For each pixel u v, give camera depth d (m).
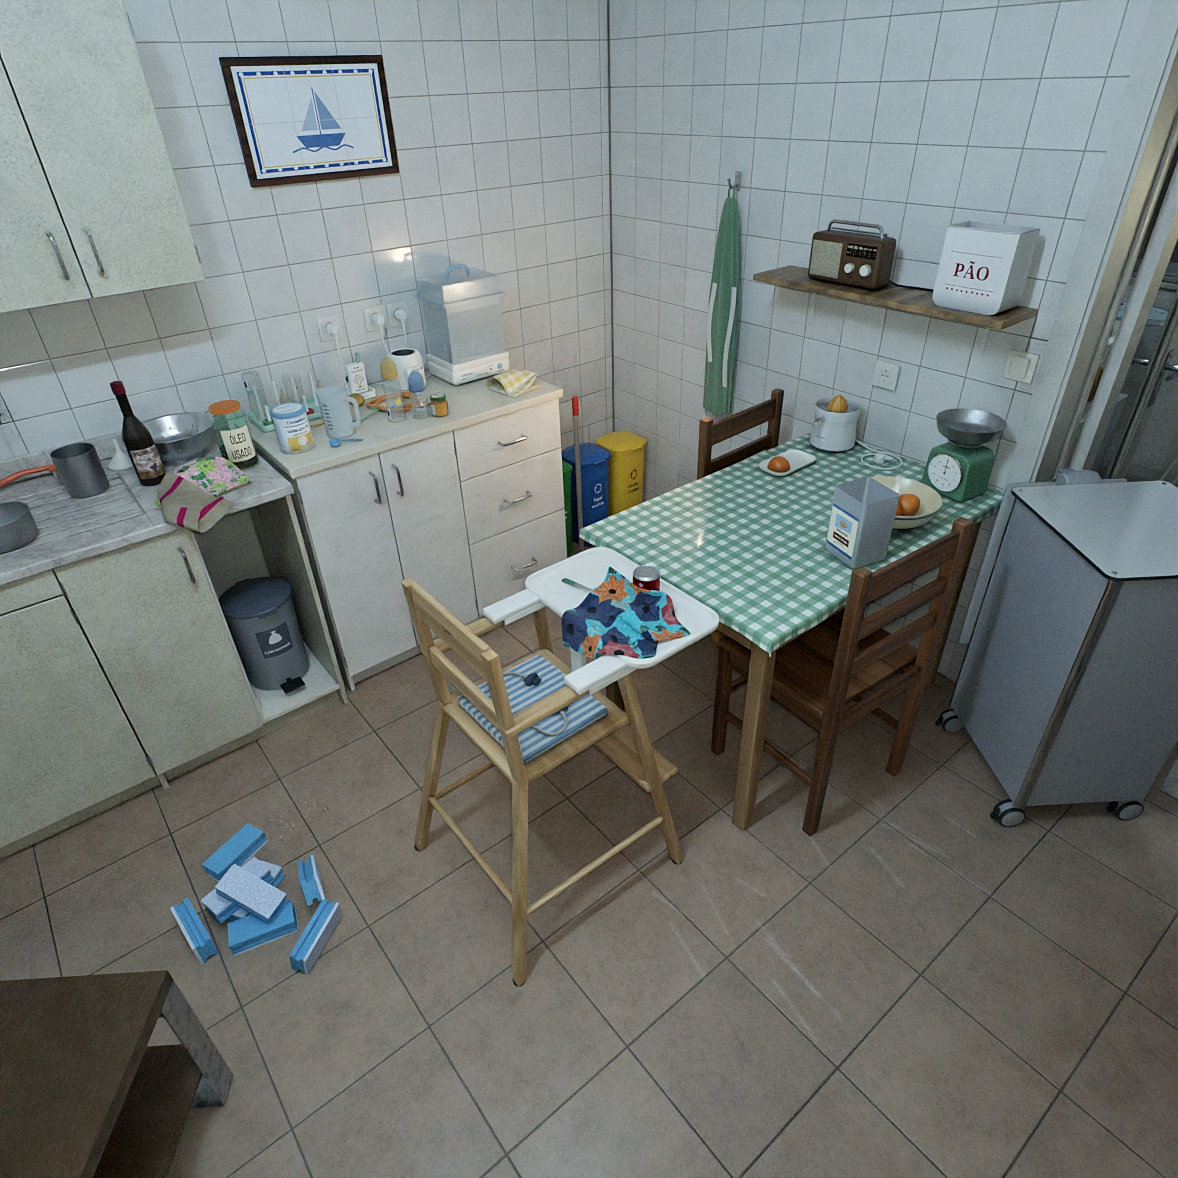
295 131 2.341
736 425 2.578
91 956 1.948
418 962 1.908
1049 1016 1.754
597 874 2.103
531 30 2.678
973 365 2.251
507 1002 1.819
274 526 2.518
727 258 2.753
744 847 2.161
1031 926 1.940
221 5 2.115
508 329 3.133
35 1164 1.193
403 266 2.747
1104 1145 1.543
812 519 2.200
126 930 2.005
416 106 2.546
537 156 2.892
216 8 2.111
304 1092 1.669
